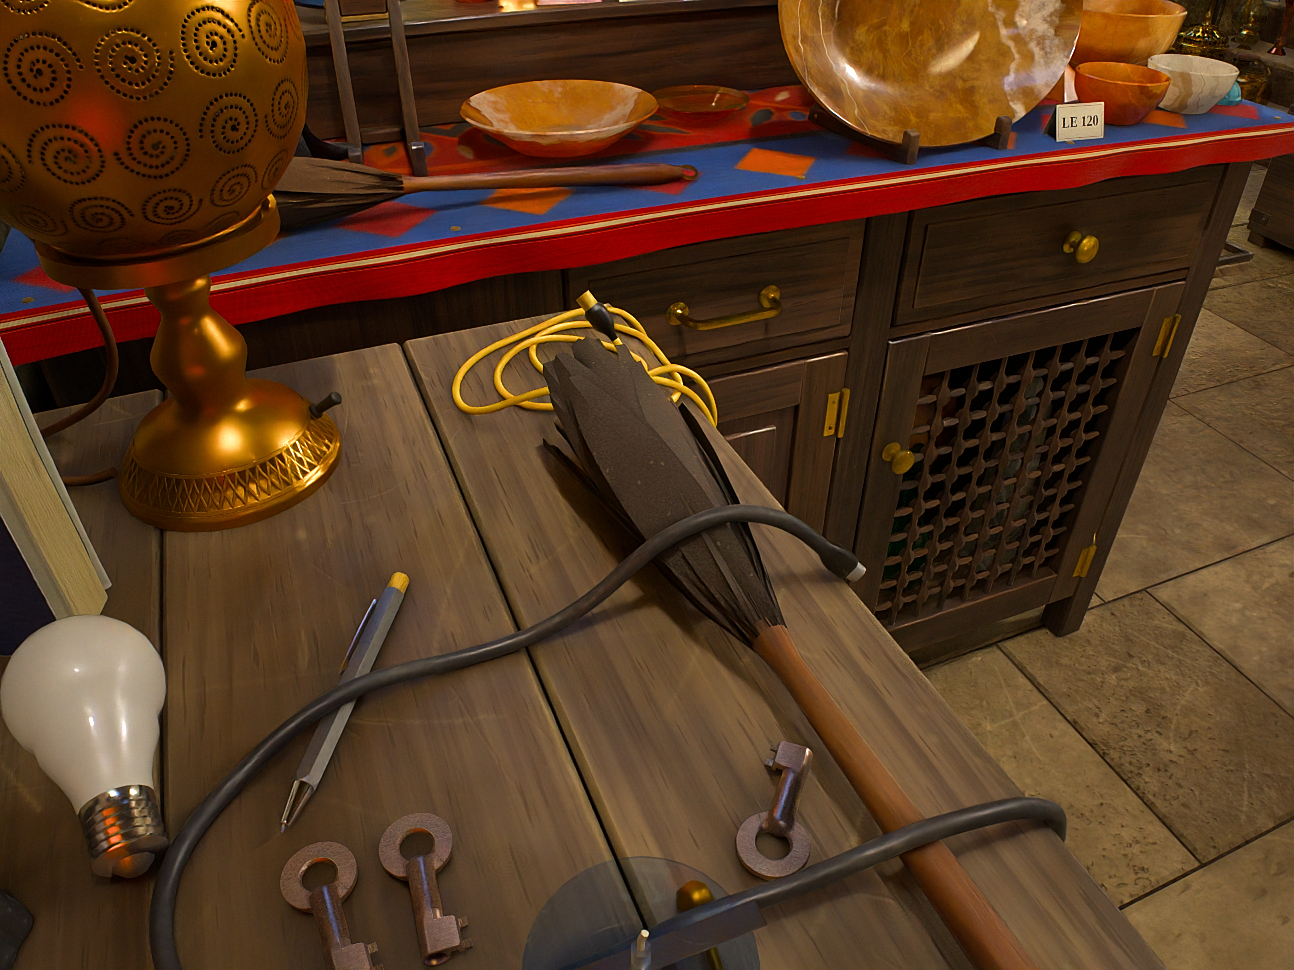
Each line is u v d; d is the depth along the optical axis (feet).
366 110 3.134
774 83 3.640
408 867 1.074
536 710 1.292
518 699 1.307
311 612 1.444
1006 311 3.555
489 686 1.326
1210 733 4.609
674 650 1.380
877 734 1.256
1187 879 3.987
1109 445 4.290
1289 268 9.171
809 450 3.553
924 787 1.188
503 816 1.158
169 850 1.088
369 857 1.111
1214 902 3.888
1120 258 3.598
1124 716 4.707
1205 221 3.682
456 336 2.157
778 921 1.047
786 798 1.140
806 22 2.740
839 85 2.839
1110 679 4.905
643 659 1.366
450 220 2.537
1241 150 3.337
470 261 2.484
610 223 2.568
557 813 1.161
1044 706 4.767
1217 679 4.891
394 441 1.817
